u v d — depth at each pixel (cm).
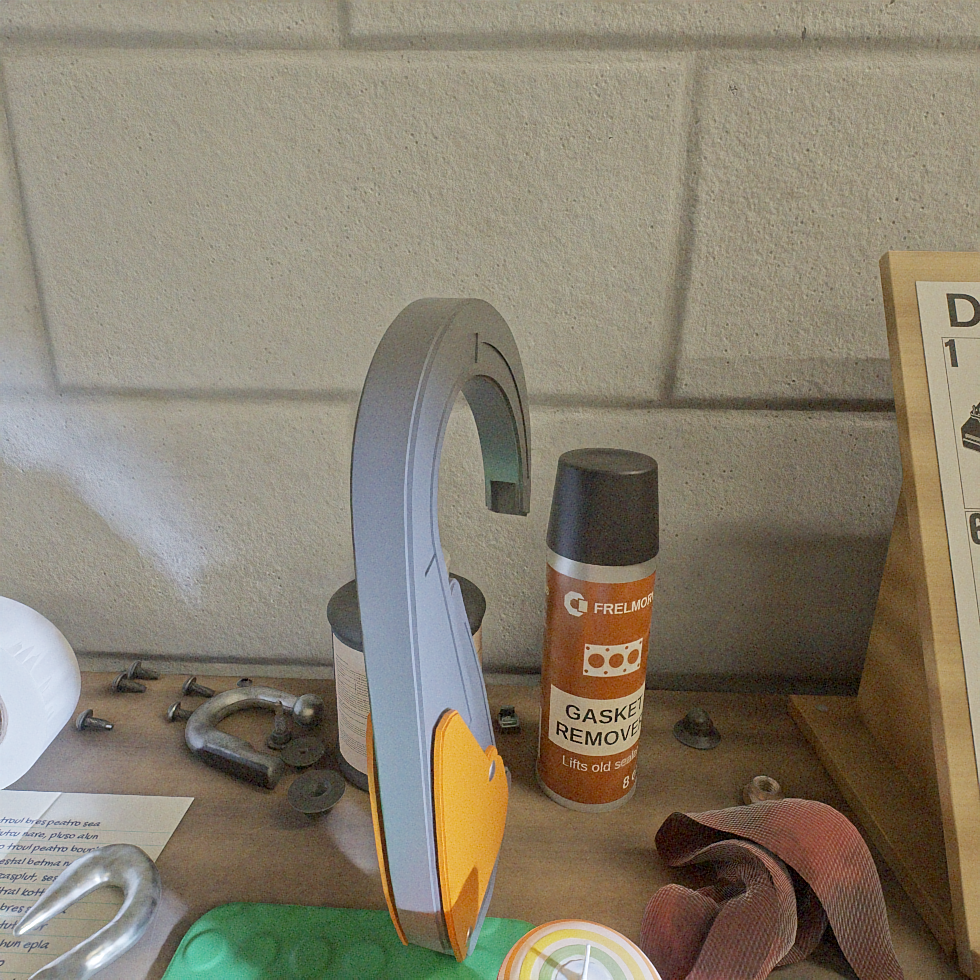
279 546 46.8
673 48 37.2
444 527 45.9
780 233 39.6
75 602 48.7
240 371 43.1
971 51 36.8
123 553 47.4
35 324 42.9
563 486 31.9
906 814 34.1
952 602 29.8
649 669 48.6
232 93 38.4
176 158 39.5
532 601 47.3
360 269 41.0
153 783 37.1
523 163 38.9
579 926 20.7
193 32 37.6
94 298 42.1
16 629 35.2
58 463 45.5
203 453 44.9
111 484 45.8
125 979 26.7
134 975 26.8
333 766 38.6
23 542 47.4
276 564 47.2
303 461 44.9
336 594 37.6
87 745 40.0
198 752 38.3
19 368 43.6
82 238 41.0
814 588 46.3
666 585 46.6
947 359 32.4
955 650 29.4
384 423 16.1
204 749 37.8
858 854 27.3
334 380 43.1
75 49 38.3
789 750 40.6
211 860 32.2
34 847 32.7
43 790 36.4
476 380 21.7
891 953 27.4
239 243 40.8
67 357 43.2
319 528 46.3
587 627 32.5
